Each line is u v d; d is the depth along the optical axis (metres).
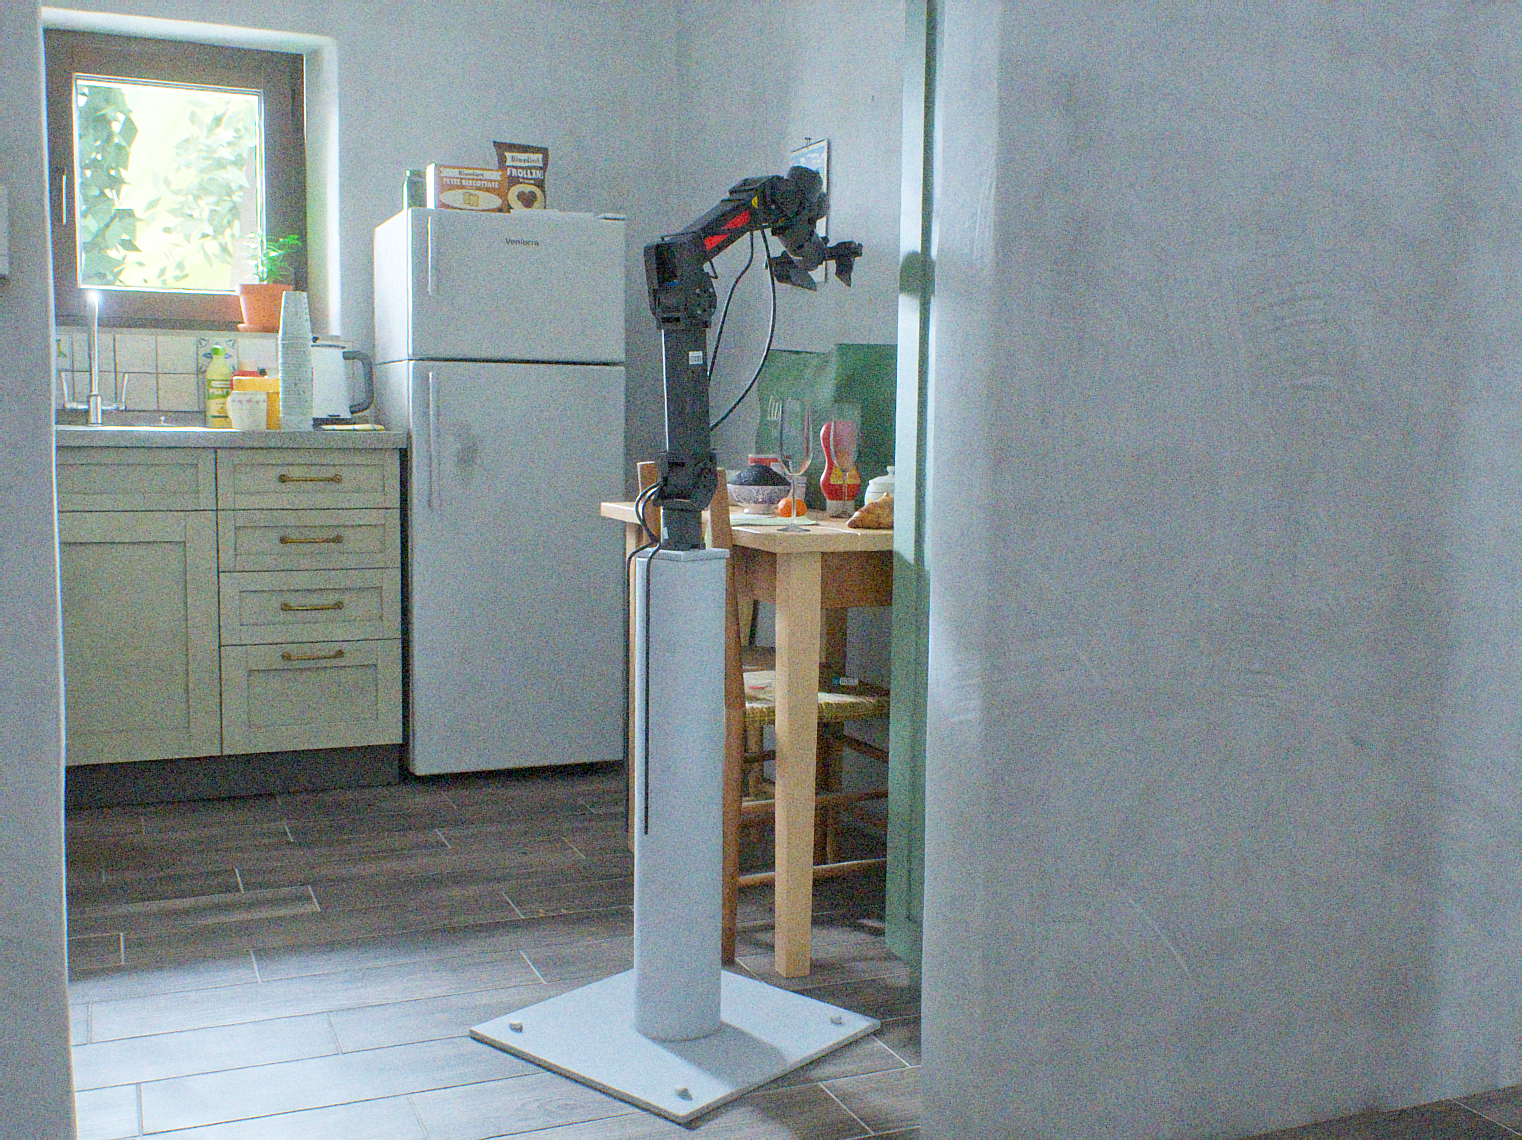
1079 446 1.863
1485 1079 2.222
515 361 3.962
